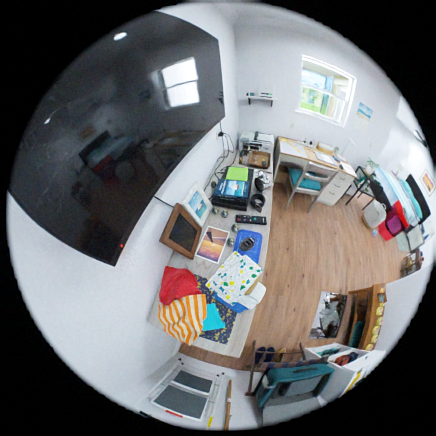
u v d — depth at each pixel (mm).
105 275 248
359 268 1035
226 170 864
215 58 304
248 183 716
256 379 480
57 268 97
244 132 1587
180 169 567
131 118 165
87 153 110
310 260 1271
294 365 364
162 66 145
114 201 192
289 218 1622
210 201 775
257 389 272
